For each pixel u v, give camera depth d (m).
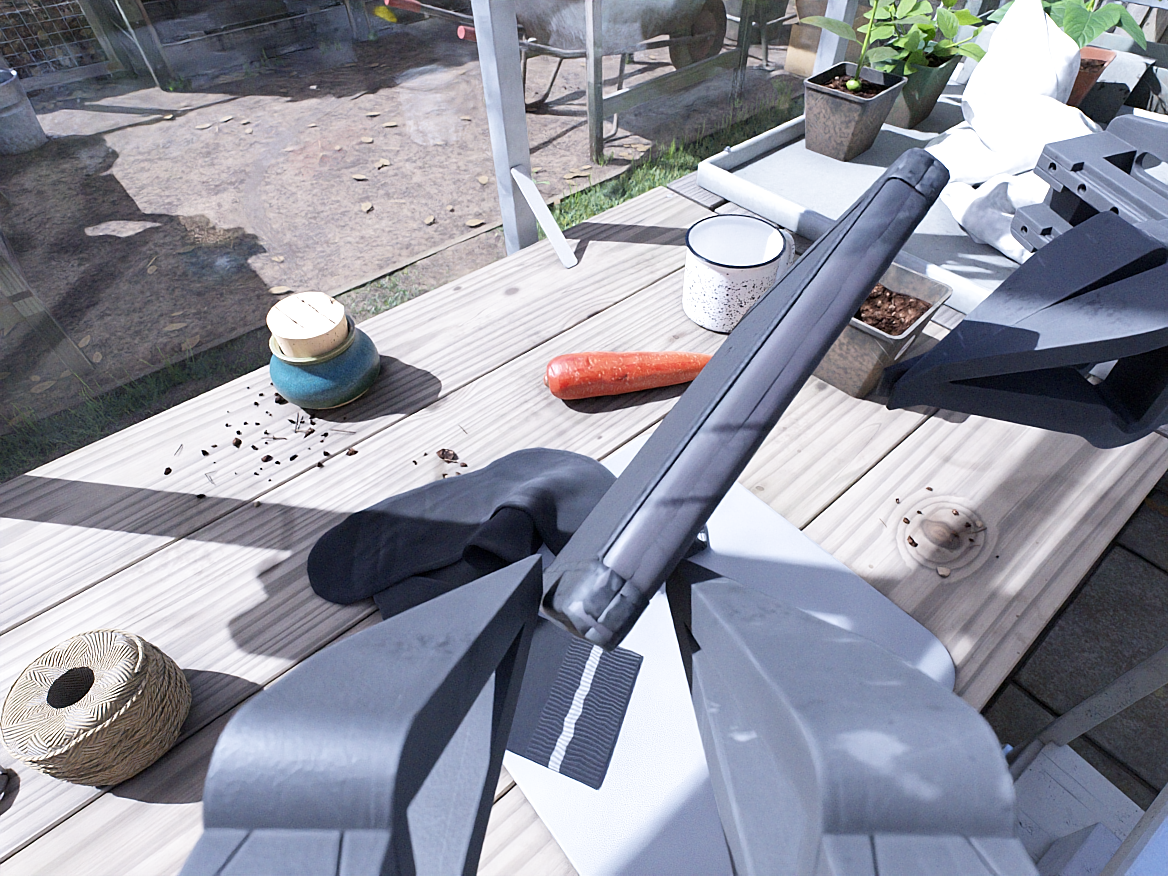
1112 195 0.208
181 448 0.538
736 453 0.121
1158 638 1.236
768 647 0.088
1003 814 0.064
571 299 0.665
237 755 0.066
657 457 0.139
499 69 0.620
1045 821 0.846
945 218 0.736
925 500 0.486
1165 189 0.212
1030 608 0.426
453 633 0.094
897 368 0.188
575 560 0.146
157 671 0.361
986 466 0.506
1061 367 0.203
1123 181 0.208
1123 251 0.176
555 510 0.472
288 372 0.533
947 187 0.745
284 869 0.062
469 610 0.104
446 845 0.093
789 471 0.507
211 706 0.395
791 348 0.129
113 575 0.461
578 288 0.678
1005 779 0.065
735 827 0.096
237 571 0.458
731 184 0.775
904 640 0.408
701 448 0.120
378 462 0.523
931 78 0.831
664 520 0.116
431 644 0.089
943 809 0.064
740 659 0.089
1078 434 0.191
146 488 0.510
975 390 0.189
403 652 0.086
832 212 0.751
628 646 0.409
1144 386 0.188
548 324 0.638
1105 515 0.474
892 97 0.801
